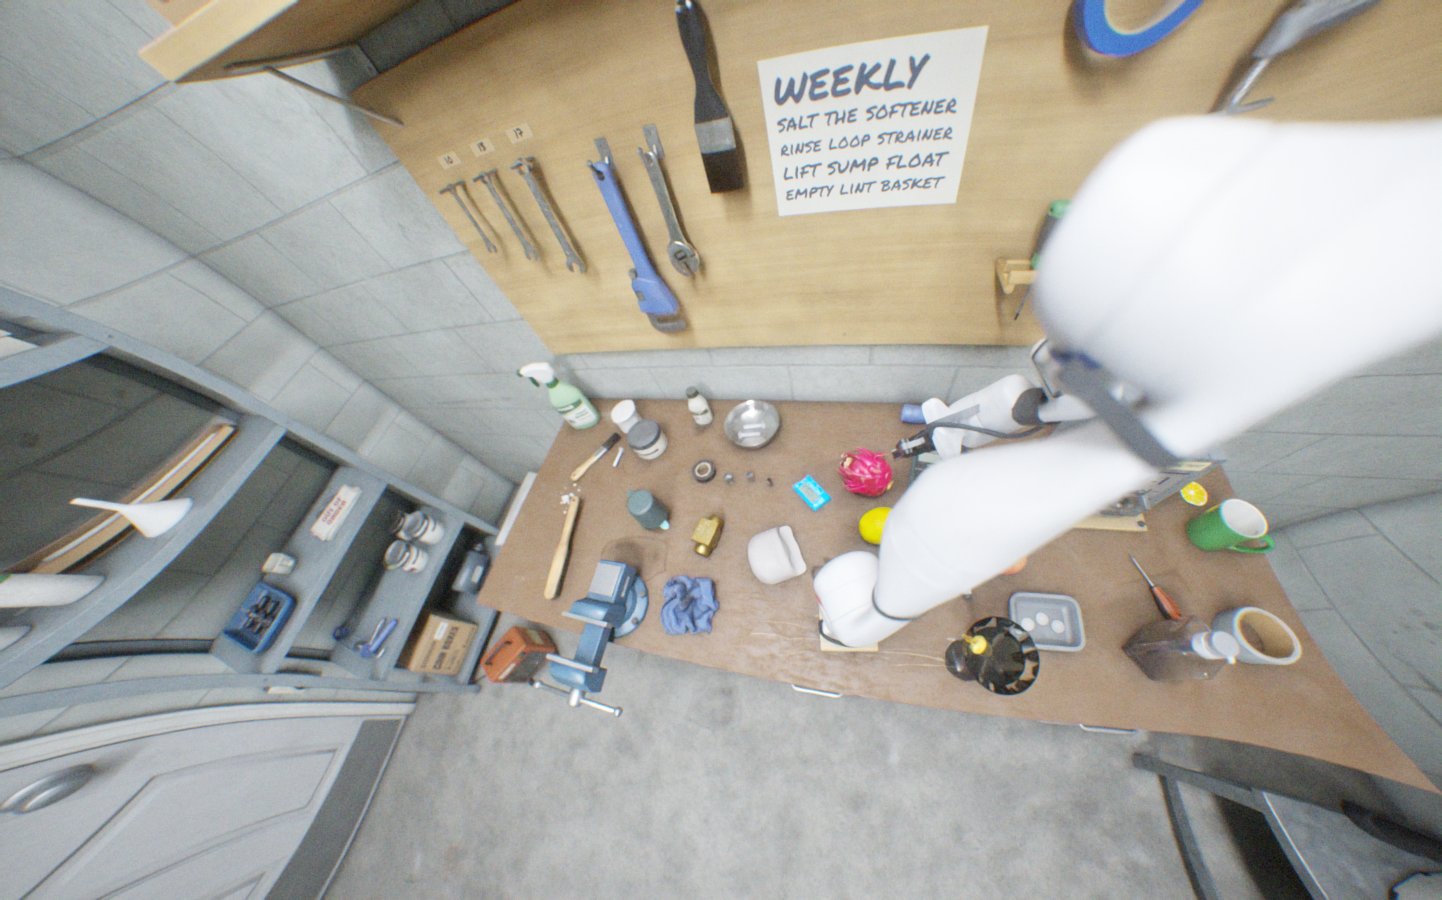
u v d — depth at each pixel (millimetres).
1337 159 82
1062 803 1012
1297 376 91
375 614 1354
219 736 998
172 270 893
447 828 1302
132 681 696
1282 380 93
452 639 1531
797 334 807
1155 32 286
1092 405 148
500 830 1276
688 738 1365
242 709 1033
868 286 673
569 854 1201
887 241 593
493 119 516
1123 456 144
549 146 546
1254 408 102
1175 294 104
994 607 664
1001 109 407
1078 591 641
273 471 1135
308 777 1198
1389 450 725
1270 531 1126
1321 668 486
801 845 1112
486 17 404
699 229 638
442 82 473
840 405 993
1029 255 556
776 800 1201
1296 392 95
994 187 486
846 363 880
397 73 466
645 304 737
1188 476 529
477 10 410
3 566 746
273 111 547
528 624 1750
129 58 526
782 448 958
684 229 642
